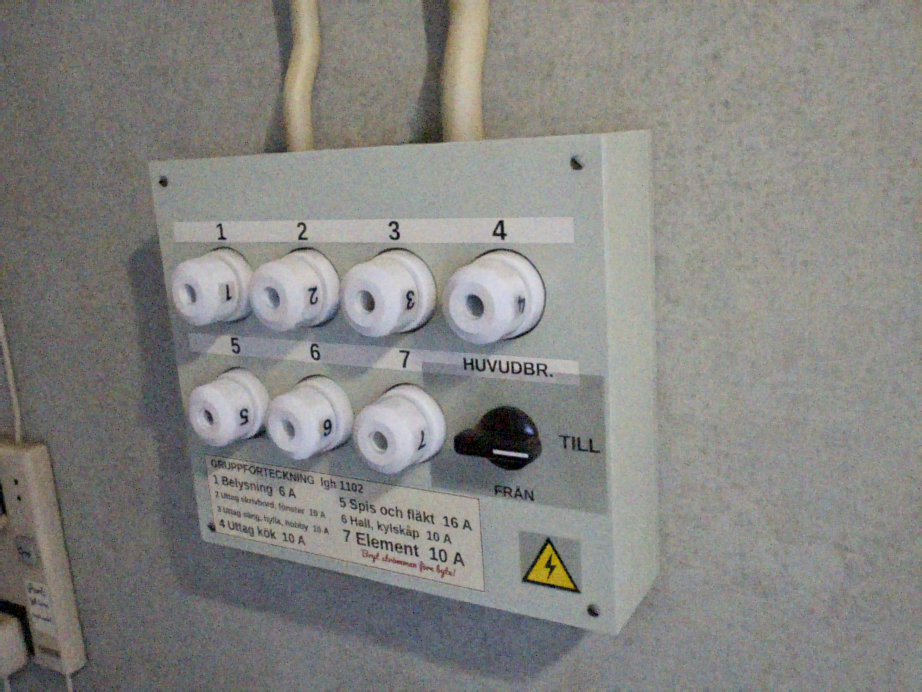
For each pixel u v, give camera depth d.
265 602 0.680
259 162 0.490
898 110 0.396
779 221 0.431
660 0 0.435
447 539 0.485
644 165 0.441
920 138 0.394
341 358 0.493
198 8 0.578
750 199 0.436
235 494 0.561
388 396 0.467
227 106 0.585
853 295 0.423
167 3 0.590
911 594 0.441
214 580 0.704
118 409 0.713
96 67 0.637
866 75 0.399
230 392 0.512
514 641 0.571
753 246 0.440
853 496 0.444
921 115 0.392
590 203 0.401
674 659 0.516
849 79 0.402
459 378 0.458
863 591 0.453
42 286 0.725
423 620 0.605
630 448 0.448
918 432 0.422
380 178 0.453
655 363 0.475
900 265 0.410
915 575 0.438
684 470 0.486
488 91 0.491
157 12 0.596
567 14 0.459
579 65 0.462
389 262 0.442
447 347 0.457
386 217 0.457
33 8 0.655
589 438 0.429
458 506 0.476
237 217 0.507
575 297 0.415
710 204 0.446
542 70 0.473
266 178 0.490
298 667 0.679
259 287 0.469
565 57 0.465
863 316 0.423
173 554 0.722
